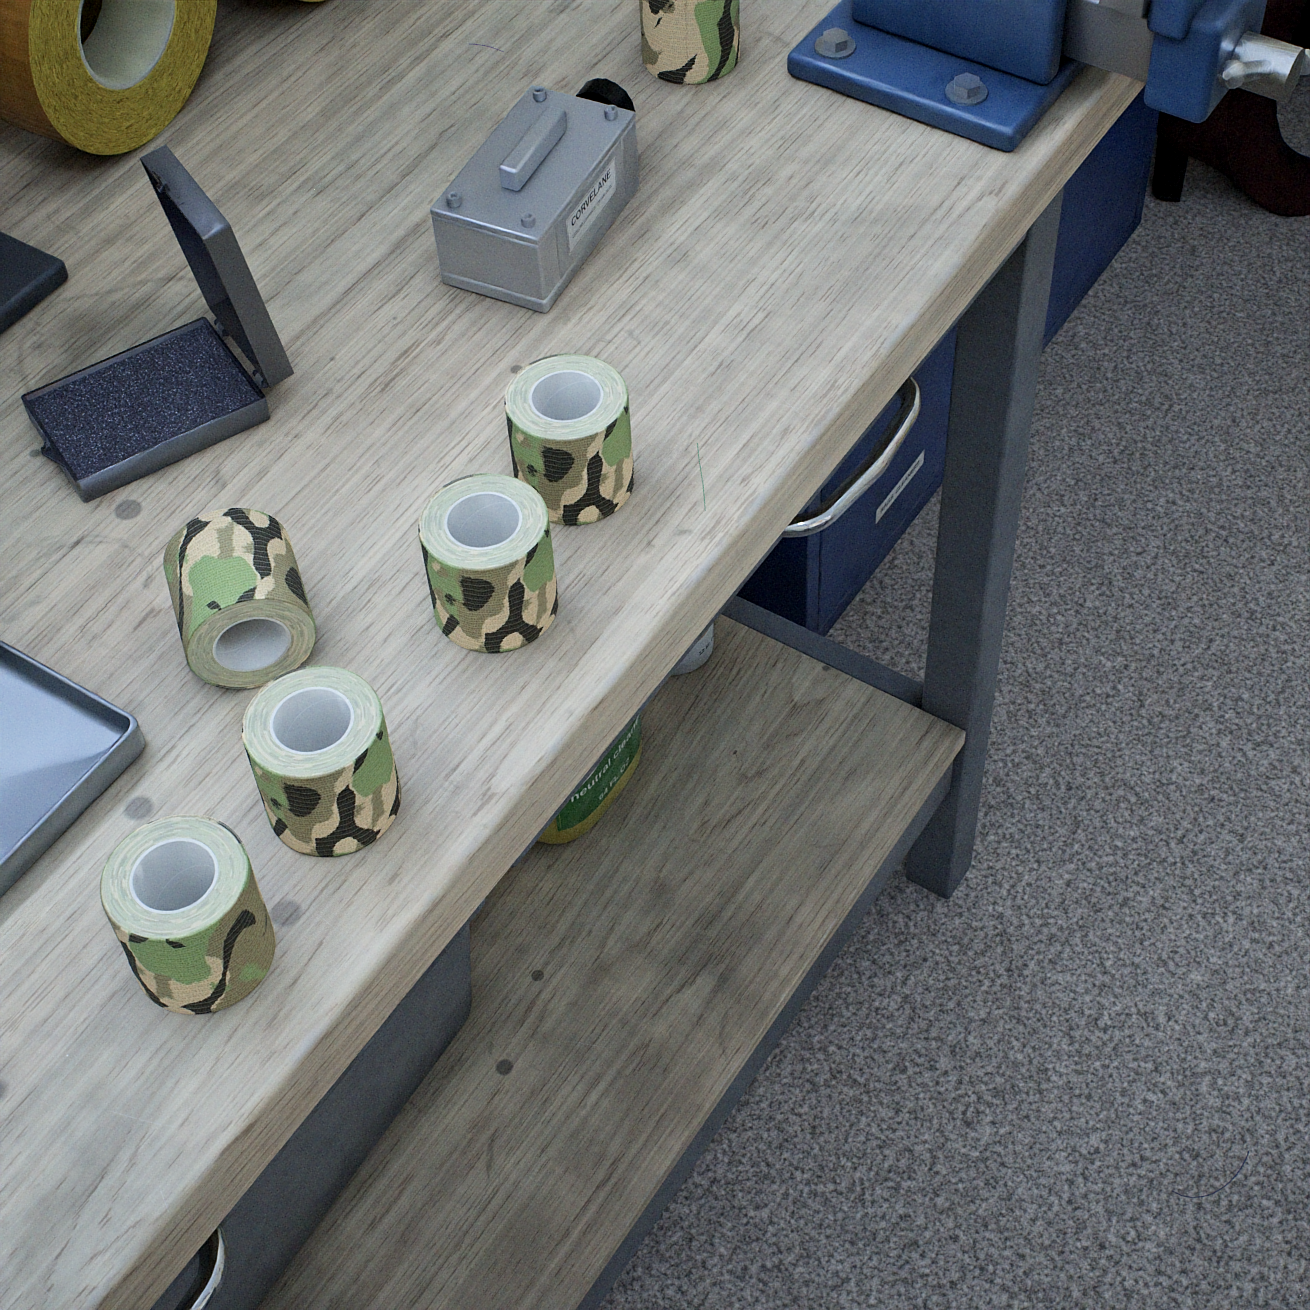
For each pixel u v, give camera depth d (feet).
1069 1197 5.302
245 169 3.347
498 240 3.021
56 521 2.871
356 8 3.620
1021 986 5.692
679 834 5.084
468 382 3.012
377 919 2.443
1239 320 7.332
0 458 2.954
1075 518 6.770
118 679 2.689
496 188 3.060
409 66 3.506
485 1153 4.574
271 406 2.998
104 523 2.865
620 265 3.160
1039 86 3.324
